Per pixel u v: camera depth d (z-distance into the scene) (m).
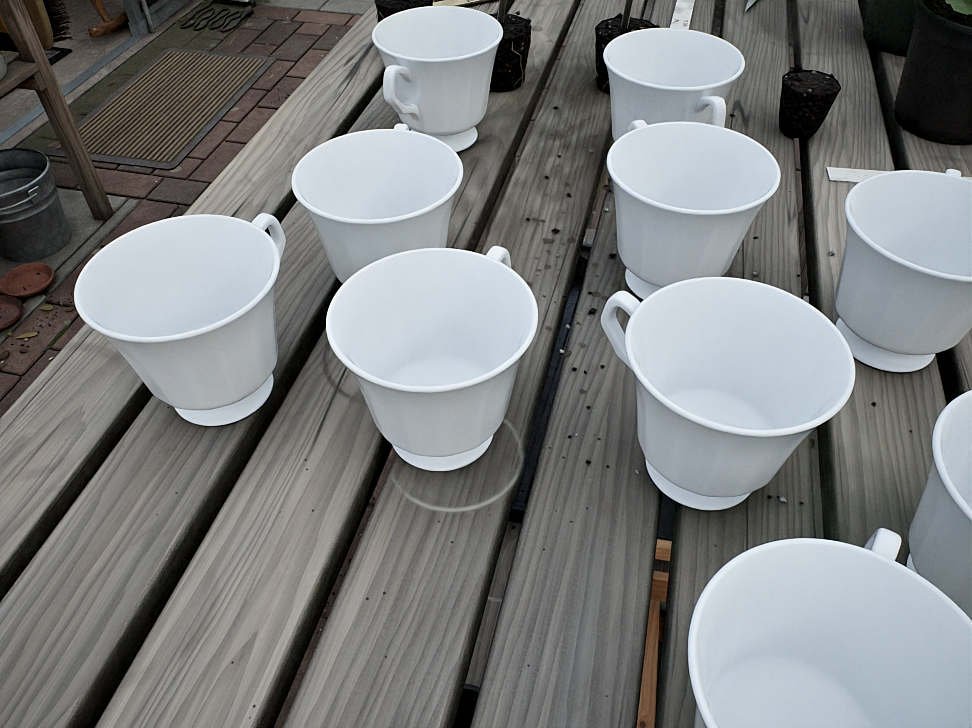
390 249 0.391
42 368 1.539
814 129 0.566
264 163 0.560
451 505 0.352
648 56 0.529
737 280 0.336
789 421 0.336
